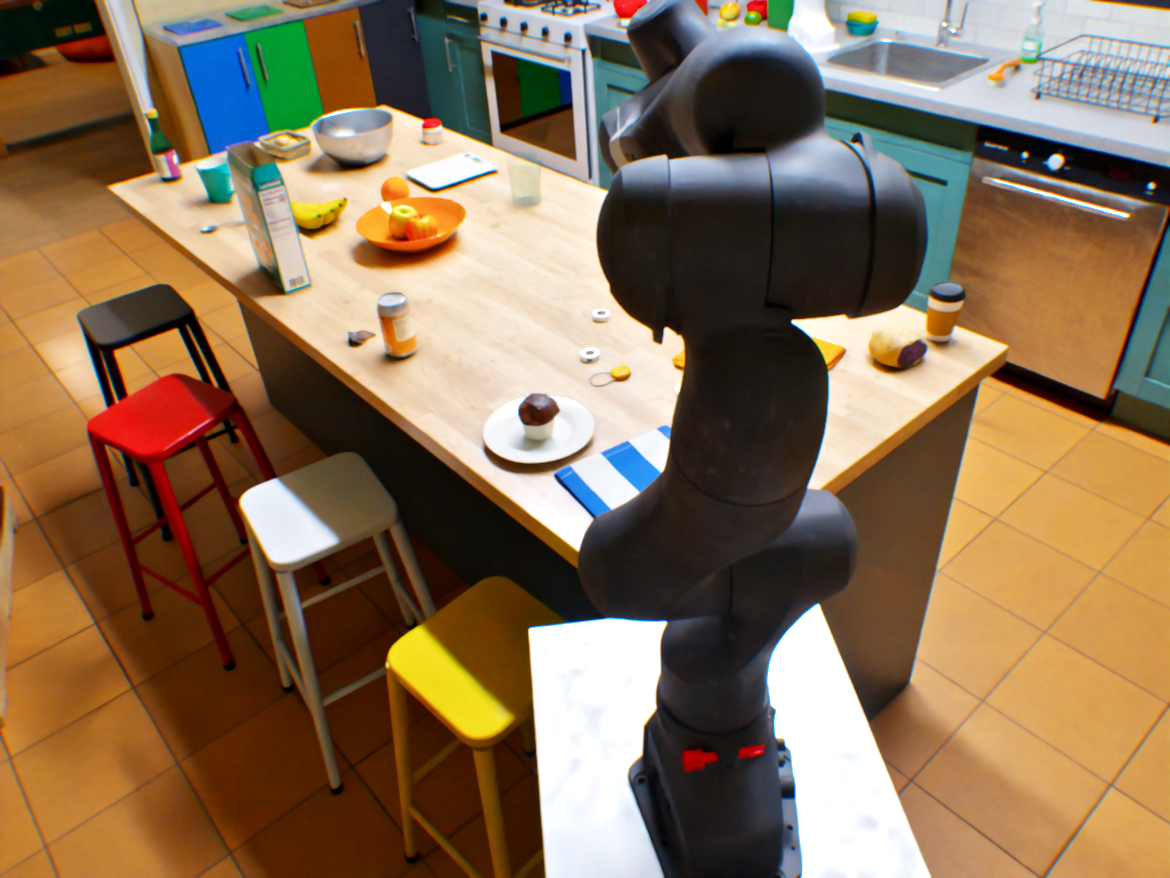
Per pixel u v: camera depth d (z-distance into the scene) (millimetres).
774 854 922
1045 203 2797
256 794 2092
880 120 3124
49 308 4085
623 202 578
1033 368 3065
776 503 653
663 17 937
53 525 2891
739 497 641
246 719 2259
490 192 2499
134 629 2519
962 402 1702
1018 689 2201
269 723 2246
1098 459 2857
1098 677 2215
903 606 1967
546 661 1172
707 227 569
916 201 577
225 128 4458
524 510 1450
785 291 585
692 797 919
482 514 2280
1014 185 2787
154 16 4446
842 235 569
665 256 574
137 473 3081
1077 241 2772
